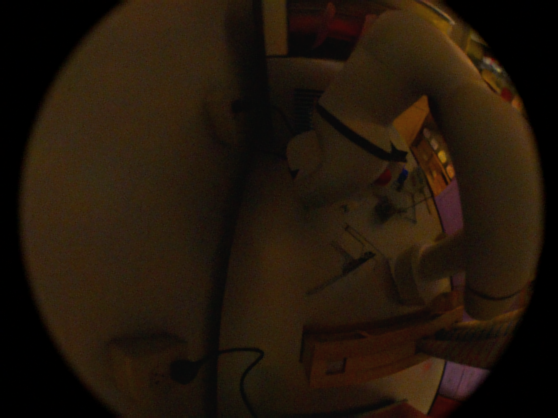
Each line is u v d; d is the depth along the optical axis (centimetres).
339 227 38.5
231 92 26.3
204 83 22.4
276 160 50.0
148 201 15.7
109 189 9.7
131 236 13.0
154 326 13.9
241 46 31.9
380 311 28.0
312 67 26.1
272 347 26.1
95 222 8.1
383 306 28.4
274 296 31.7
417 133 140.2
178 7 6.3
